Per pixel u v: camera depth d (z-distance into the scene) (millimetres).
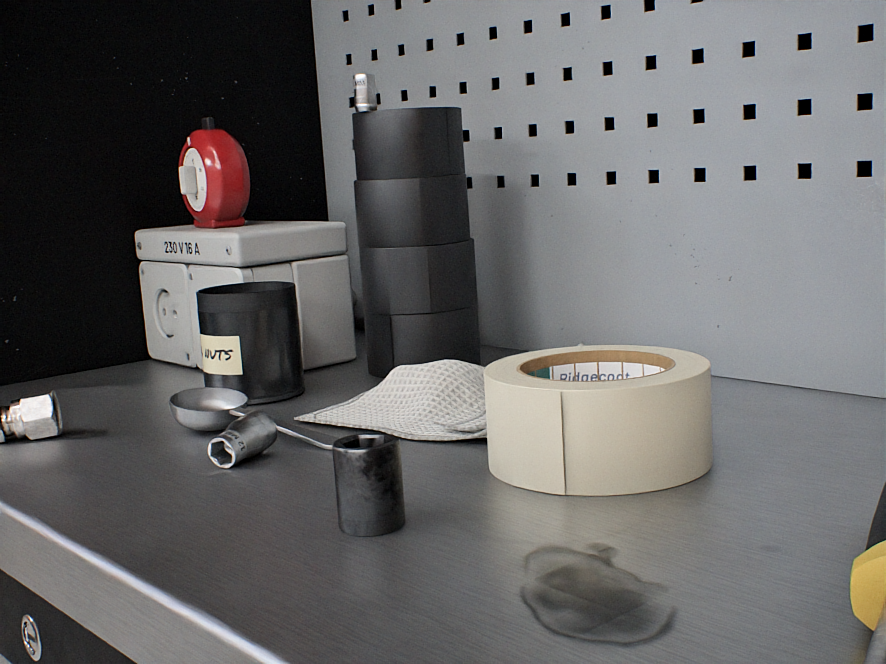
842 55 630
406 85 927
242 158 847
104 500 536
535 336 855
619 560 418
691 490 496
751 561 409
